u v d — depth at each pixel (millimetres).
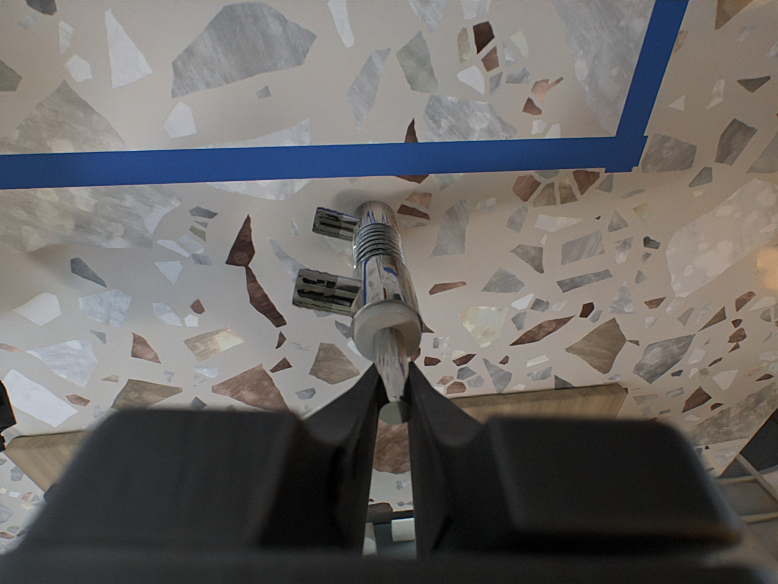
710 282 324
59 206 235
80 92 203
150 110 211
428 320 317
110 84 202
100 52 194
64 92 202
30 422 336
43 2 181
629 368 378
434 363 346
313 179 241
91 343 295
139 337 297
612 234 287
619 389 381
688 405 424
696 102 238
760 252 311
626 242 293
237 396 344
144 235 251
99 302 276
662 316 341
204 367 321
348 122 225
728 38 220
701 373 394
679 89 233
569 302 321
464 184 253
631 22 210
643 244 295
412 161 241
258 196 244
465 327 325
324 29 198
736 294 335
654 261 306
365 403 94
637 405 414
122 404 335
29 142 214
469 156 243
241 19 193
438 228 270
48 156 219
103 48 194
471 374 359
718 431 461
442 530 60
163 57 198
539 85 224
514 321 327
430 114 227
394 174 245
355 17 197
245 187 240
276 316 299
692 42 219
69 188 230
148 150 222
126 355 305
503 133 237
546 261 295
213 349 311
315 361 330
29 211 235
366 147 234
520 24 206
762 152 262
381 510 487
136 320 288
